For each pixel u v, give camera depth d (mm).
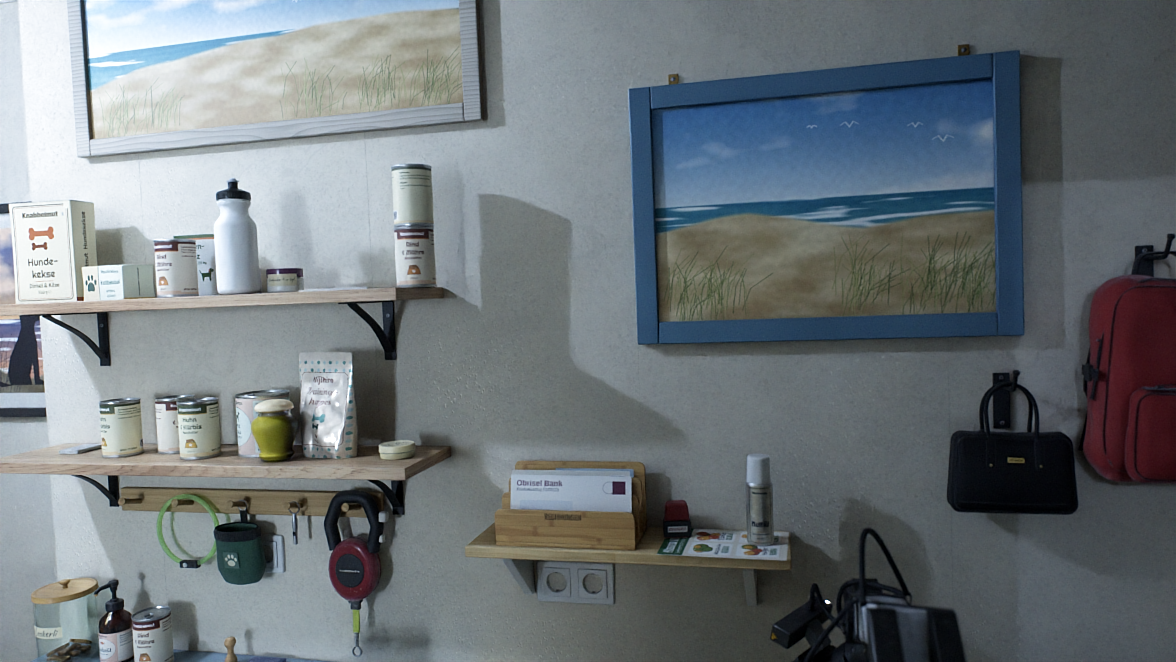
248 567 1621
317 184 1609
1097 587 1318
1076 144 1292
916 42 1339
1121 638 1314
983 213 1318
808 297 1388
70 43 1701
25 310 1542
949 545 1368
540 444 1528
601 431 1499
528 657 1556
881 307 1362
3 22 2154
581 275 1492
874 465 1389
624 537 1354
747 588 1379
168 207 1692
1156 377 1173
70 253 1614
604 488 1399
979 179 1316
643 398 1477
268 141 1629
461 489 1570
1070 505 1254
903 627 875
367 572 1561
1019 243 1299
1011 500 1267
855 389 1390
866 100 1350
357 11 1556
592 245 1485
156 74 1668
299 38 1588
